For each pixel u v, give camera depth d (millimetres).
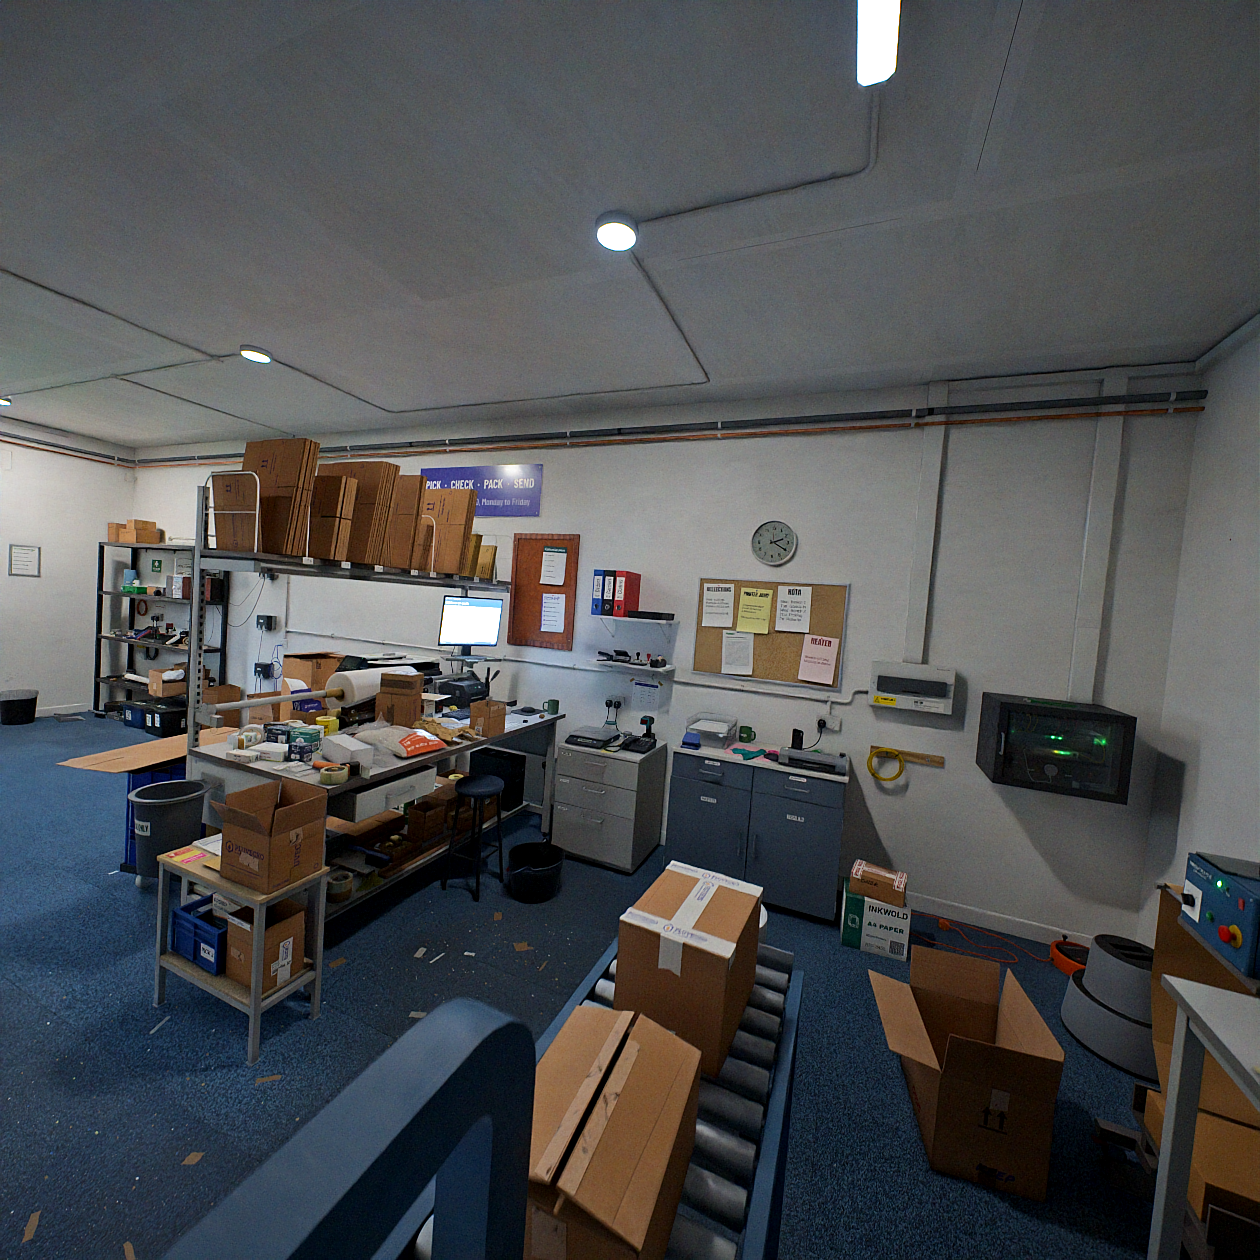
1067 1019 2325
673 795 3278
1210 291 2163
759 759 3119
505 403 3961
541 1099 781
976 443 3089
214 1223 308
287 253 2367
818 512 3427
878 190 1782
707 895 1247
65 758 4675
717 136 1624
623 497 3955
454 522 3314
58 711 5999
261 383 3977
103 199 2106
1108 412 2806
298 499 2400
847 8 1259
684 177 1788
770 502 3543
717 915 1170
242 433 5412
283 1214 315
